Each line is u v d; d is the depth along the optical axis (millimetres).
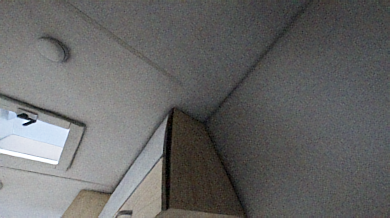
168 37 501
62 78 511
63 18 419
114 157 790
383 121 207
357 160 209
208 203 262
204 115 742
